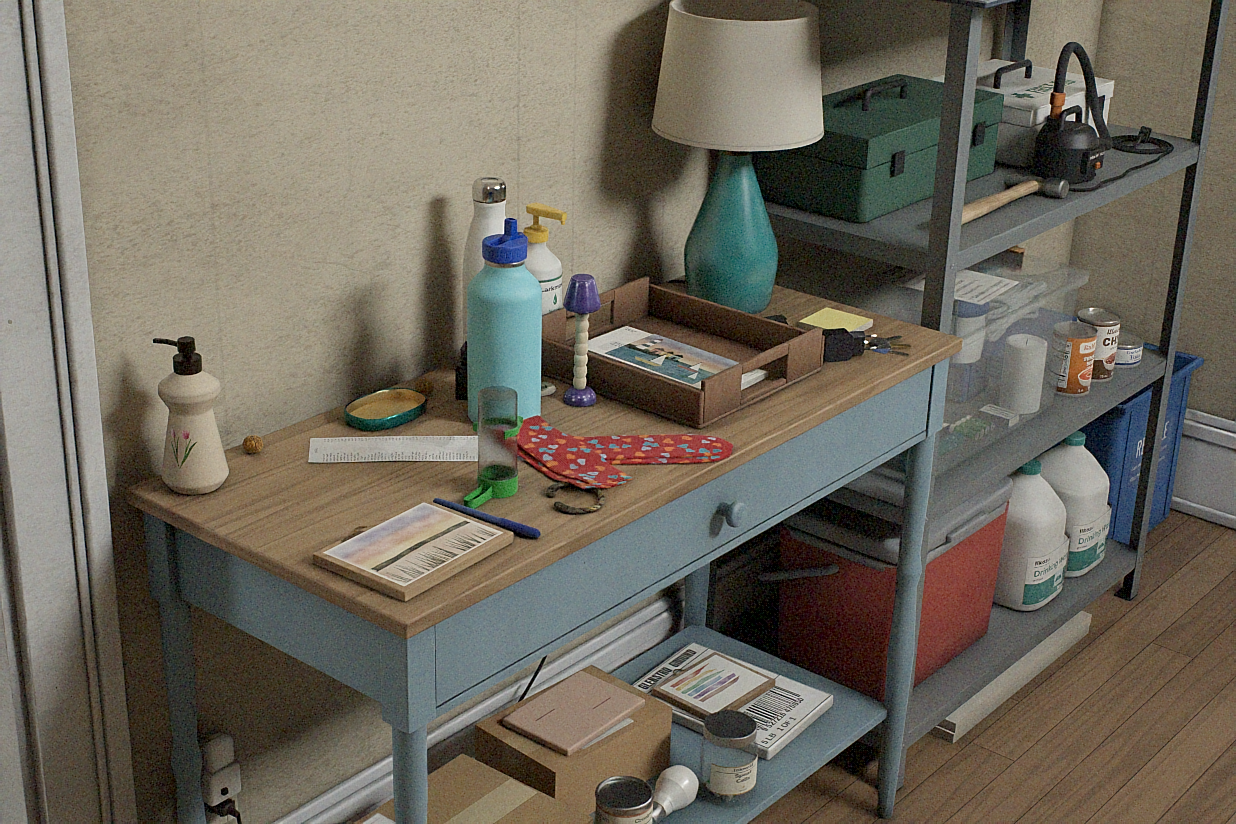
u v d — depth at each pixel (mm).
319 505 2036
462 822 2348
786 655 3090
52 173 1874
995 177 2970
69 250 1910
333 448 2174
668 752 2626
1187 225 3250
